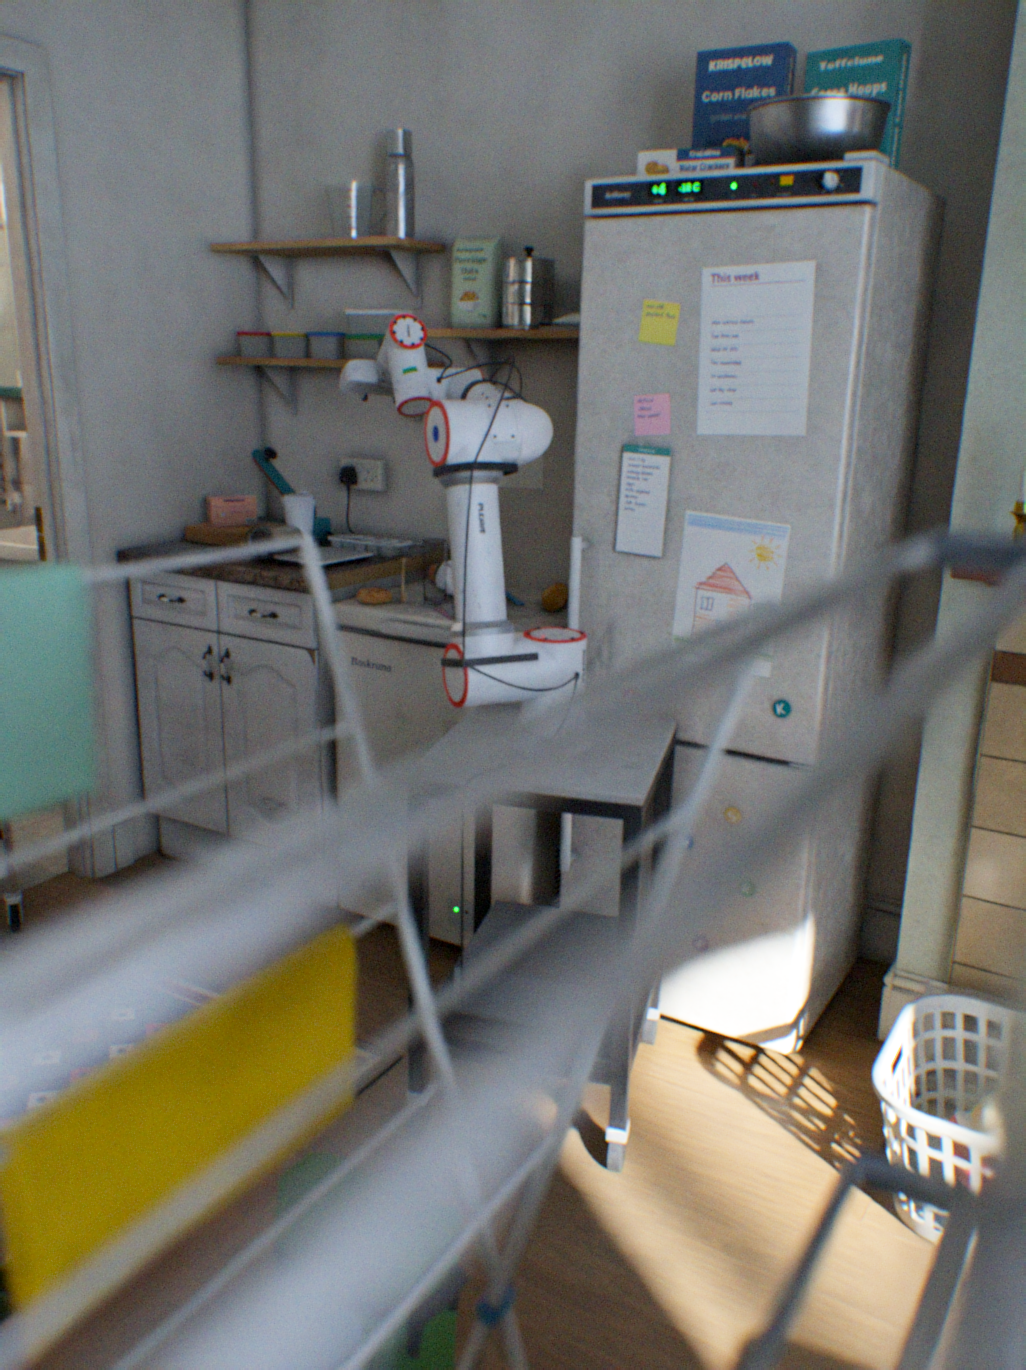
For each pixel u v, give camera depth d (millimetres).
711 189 2096
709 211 2138
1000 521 2222
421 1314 1485
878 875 2872
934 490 2604
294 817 3063
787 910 2337
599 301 2255
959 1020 2219
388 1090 2357
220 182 3281
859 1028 2615
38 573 717
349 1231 127
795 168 2016
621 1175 2127
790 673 2222
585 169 2857
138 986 181
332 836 228
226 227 3325
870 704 325
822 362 2064
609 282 2236
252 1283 119
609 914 2563
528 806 1991
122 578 3199
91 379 3014
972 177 2431
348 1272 123
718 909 210
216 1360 111
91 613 3109
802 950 2378
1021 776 2278
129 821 3343
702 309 2153
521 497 3156
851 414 2068
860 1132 2262
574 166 2870
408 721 2788
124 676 3259
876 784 2740
